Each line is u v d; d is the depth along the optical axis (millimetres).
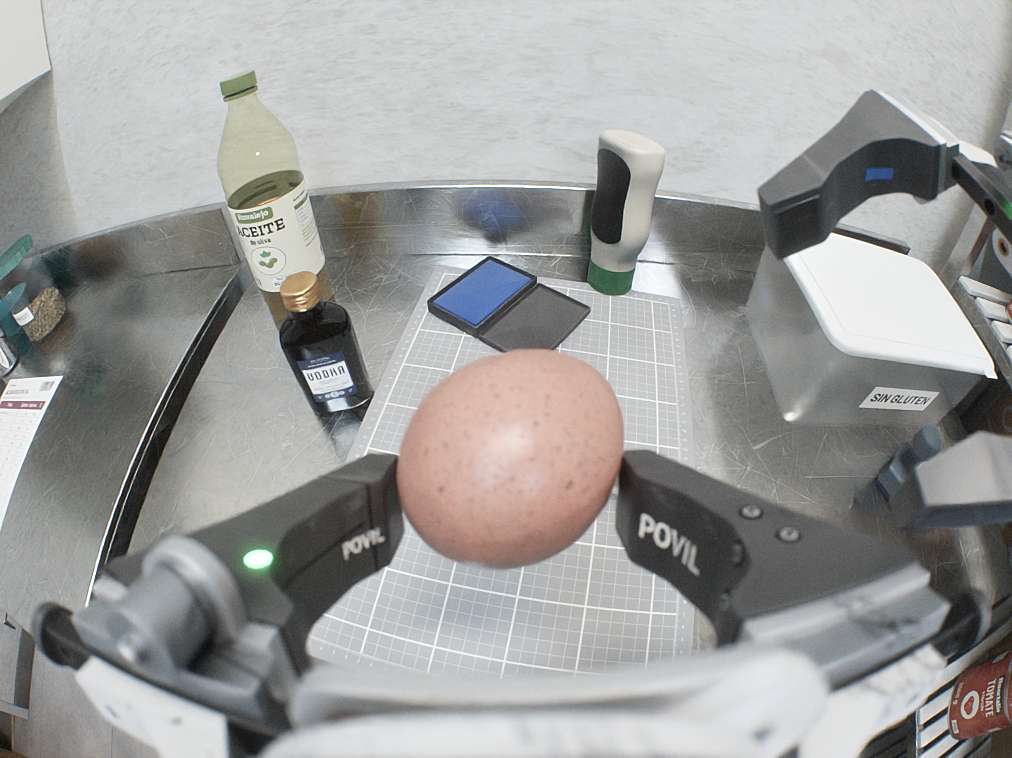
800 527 72
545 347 459
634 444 388
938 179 91
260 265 393
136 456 370
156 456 405
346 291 529
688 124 442
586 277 545
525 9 354
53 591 250
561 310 496
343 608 292
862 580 51
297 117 442
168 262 567
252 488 356
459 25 369
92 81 329
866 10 264
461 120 457
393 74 411
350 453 381
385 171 507
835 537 66
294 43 368
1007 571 240
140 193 490
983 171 75
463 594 304
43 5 186
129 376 440
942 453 58
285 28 352
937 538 296
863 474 357
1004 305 406
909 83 315
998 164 62
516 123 459
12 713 435
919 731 317
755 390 431
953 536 292
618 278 500
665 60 385
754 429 399
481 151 488
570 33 373
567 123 456
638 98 425
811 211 111
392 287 532
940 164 87
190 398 420
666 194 499
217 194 512
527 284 504
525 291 506
